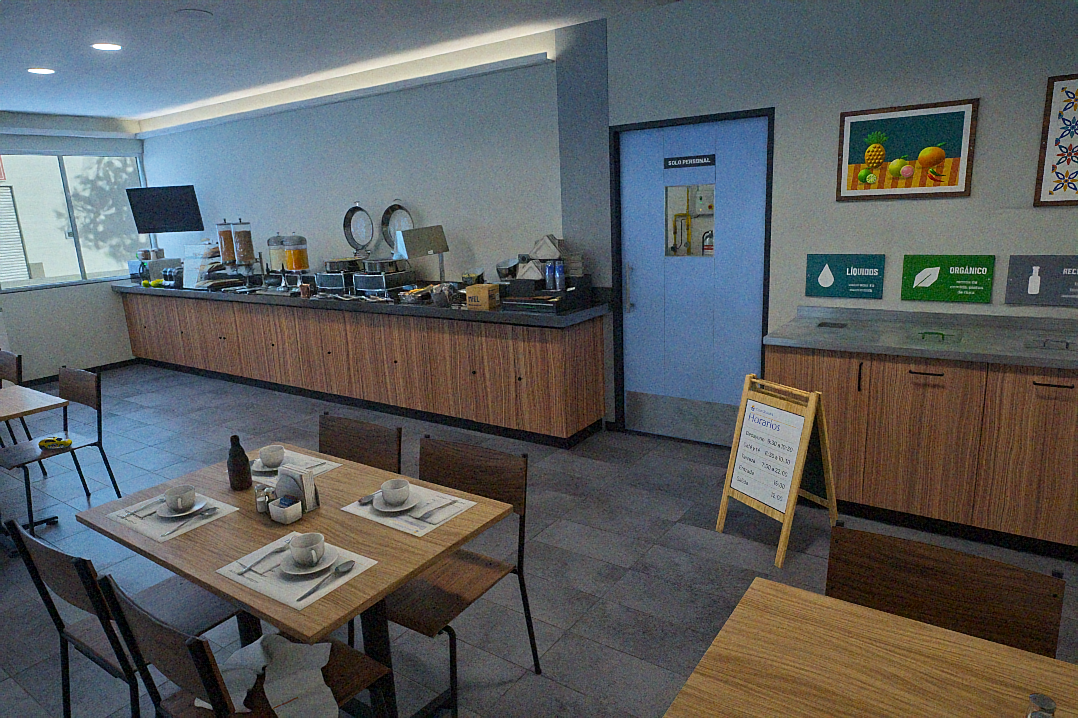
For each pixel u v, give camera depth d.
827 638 1.395
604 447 4.578
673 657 2.480
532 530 3.482
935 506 3.182
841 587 1.696
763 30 3.751
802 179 3.799
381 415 5.523
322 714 1.666
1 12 3.549
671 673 2.398
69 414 5.999
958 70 3.288
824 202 3.759
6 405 3.514
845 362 3.276
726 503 3.332
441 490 2.208
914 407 3.144
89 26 3.885
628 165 4.443
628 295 4.573
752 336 4.211
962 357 2.964
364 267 5.419
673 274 4.425
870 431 3.278
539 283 4.553
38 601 3.056
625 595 2.878
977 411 3.001
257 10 3.738
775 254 3.971
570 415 4.497
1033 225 3.250
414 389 5.237
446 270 5.490
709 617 2.701
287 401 6.065
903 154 3.474
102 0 3.437
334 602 1.610
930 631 1.401
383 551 1.836
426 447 2.482
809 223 3.827
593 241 4.648
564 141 4.611
